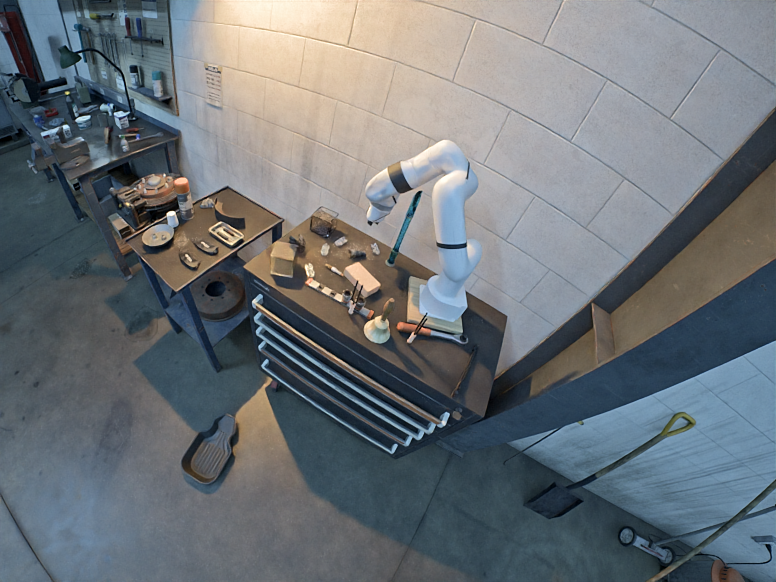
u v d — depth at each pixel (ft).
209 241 3.912
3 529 2.287
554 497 4.447
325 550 3.705
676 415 2.918
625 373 2.010
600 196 2.341
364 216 4.133
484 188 2.997
